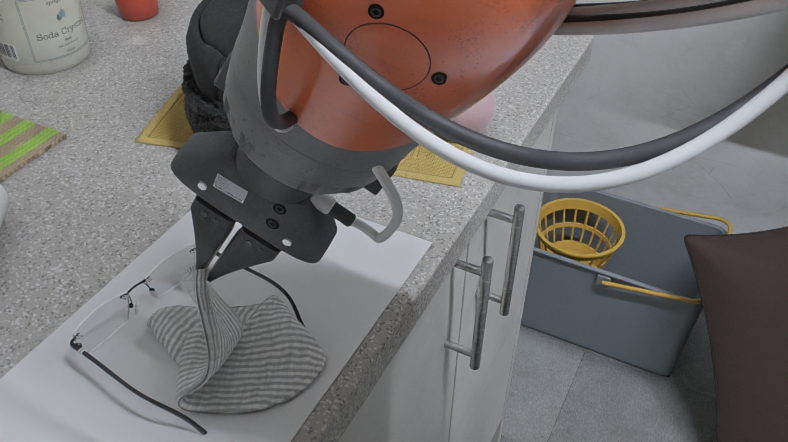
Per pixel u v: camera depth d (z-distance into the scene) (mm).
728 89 1704
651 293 1547
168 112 841
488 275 790
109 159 777
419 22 278
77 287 640
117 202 725
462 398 1083
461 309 920
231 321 569
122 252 673
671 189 1914
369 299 632
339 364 580
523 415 1627
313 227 454
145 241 684
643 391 1678
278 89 338
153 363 579
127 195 733
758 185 1802
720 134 252
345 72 280
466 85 307
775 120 1696
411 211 720
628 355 1714
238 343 582
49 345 591
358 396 580
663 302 1571
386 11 278
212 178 447
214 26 713
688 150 253
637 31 305
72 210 715
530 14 277
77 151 786
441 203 729
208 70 698
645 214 1768
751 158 1772
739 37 1630
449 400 1009
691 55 1699
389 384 740
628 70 1786
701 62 1697
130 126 822
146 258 666
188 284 535
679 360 1744
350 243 683
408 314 632
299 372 563
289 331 582
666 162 254
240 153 430
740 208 1858
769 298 1400
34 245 678
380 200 732
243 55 355
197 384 527
